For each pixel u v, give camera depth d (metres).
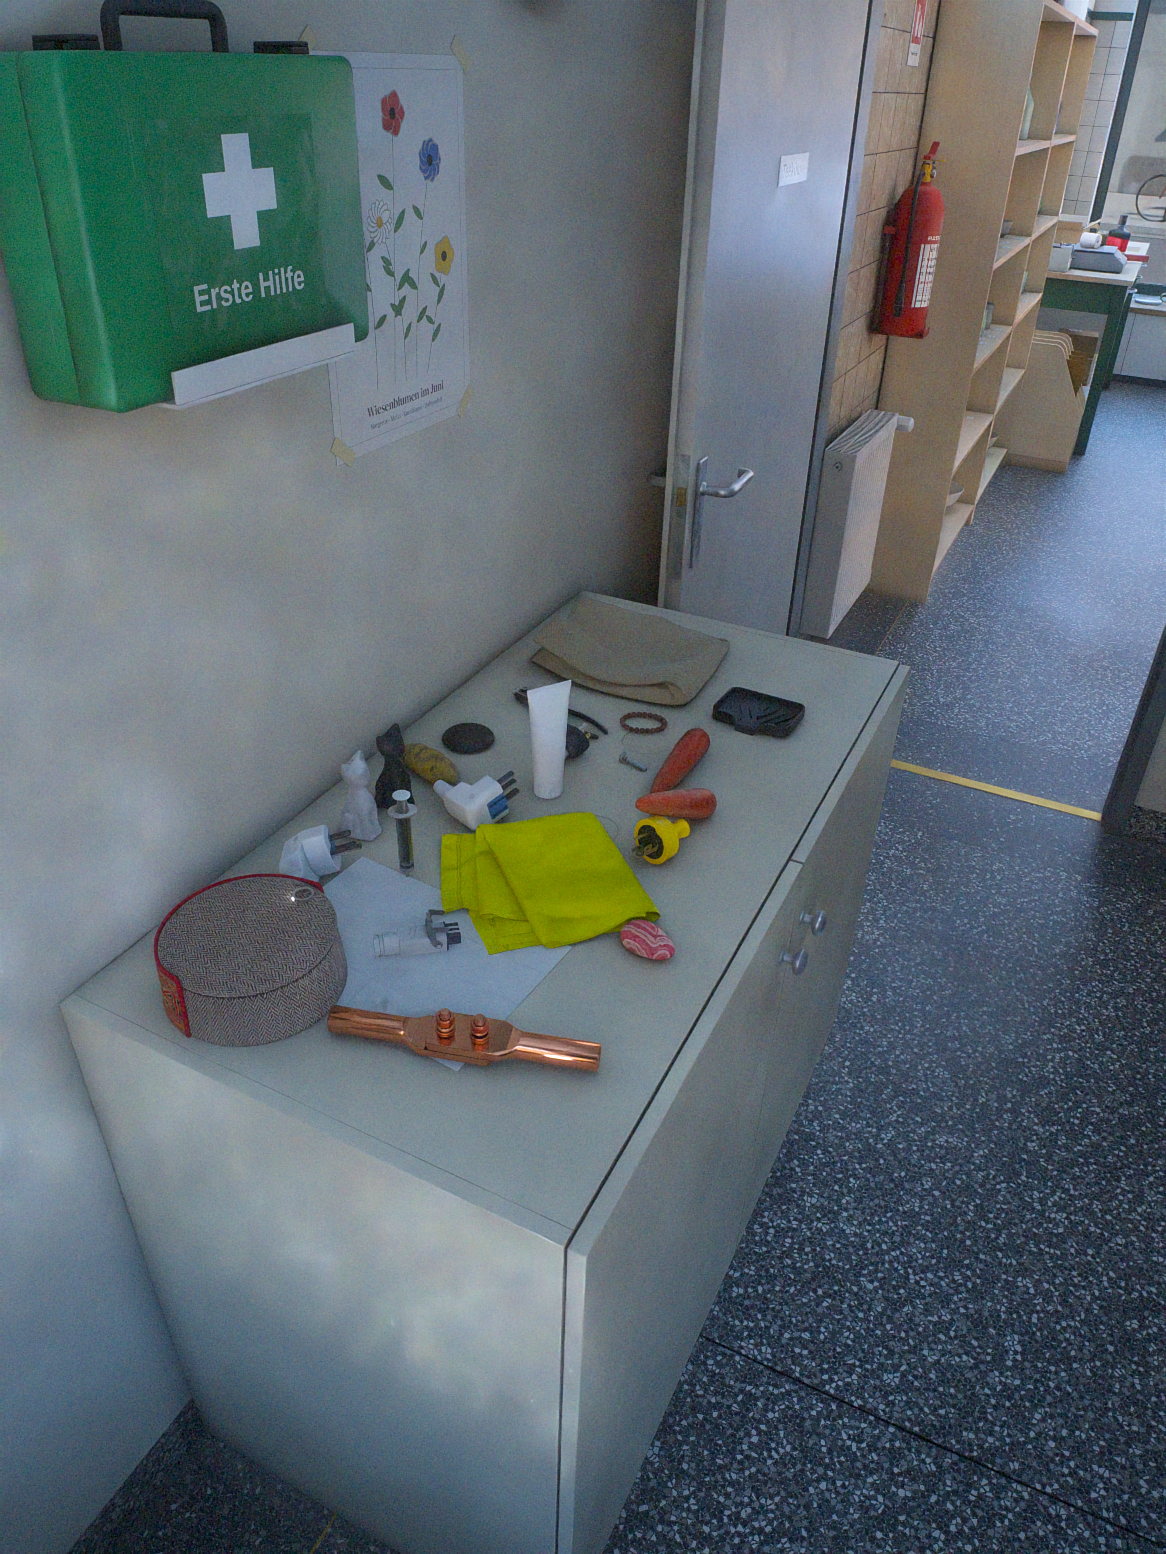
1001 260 3.664
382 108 1.186
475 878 1.285
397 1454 1.277
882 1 2.346
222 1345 1.367
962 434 4.345
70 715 1.028
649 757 1.529
